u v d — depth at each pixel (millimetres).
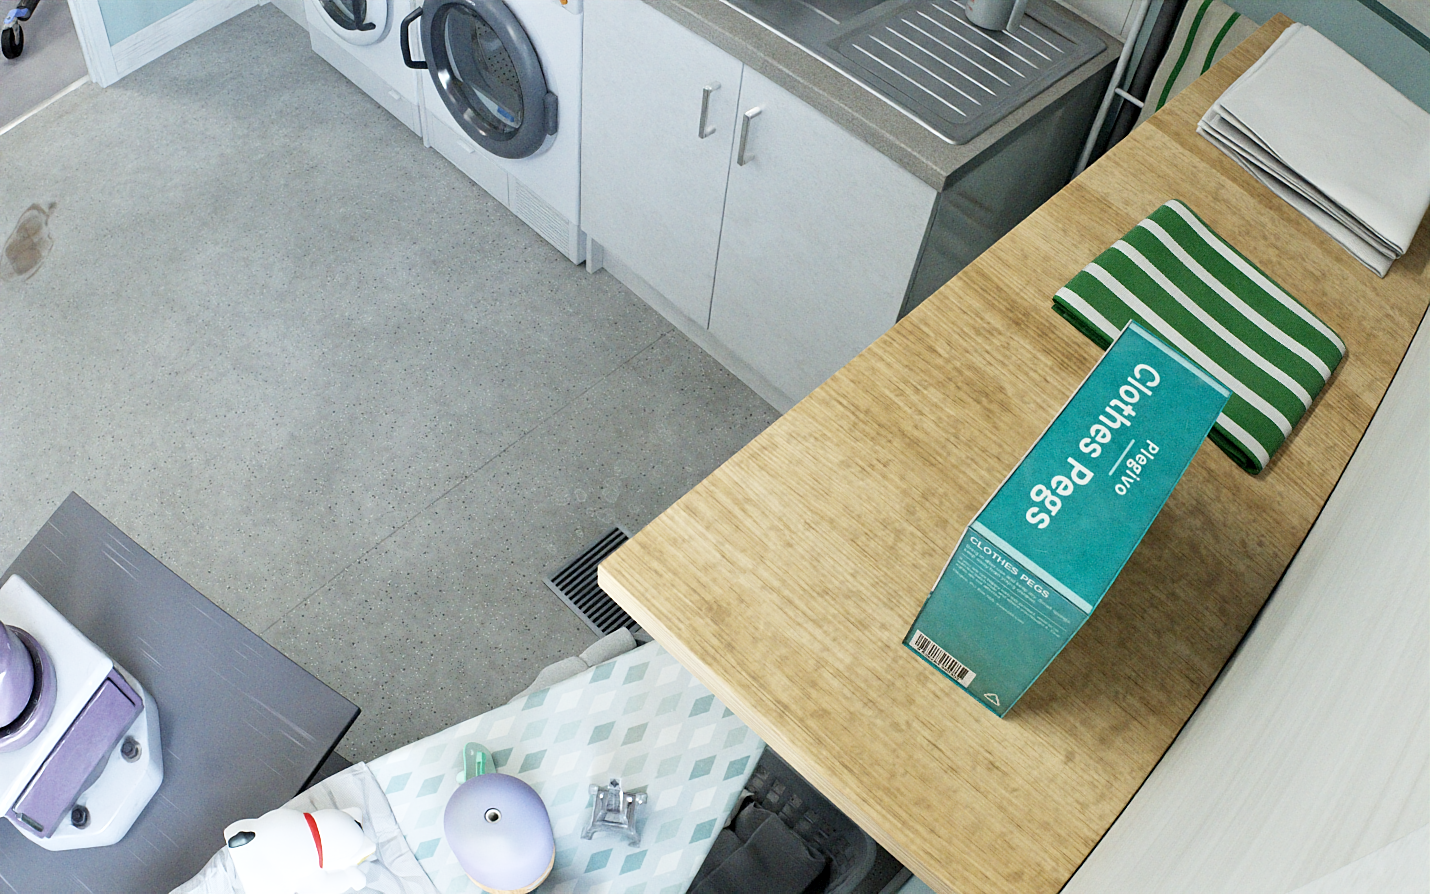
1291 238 711
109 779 982
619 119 2091
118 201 2598
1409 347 670
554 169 2377
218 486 2161
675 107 1945
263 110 2832
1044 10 1857
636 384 2412
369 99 2882
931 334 618
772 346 2177
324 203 2640
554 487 2248
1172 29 1758
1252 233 707
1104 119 1871
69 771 919
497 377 2387
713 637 503
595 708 1067
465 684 1991
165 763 1046
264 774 1059
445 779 1008
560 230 2525
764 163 1865
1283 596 505
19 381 2249
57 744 892
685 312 2336
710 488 548
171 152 2715
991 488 564
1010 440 582
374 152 2759
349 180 2693
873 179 1699
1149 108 1769
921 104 1643
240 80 2905
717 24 1713
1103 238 682
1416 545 309
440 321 2459
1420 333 655
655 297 2501
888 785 470
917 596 525
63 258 2472
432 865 958
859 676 499
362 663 1988
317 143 2766
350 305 2462
